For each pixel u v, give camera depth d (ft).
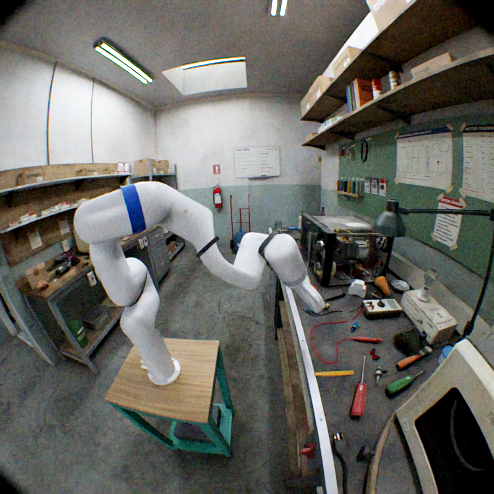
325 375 1.437
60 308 4.371
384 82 2.267
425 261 2.264
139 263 1.611
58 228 4.464
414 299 1.835
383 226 1.964
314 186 11.695
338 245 3.038
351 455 0.689
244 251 1.385
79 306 5.287
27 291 2.770
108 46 2.910
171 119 10.400
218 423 2.587
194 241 1.259
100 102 5.302
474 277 1.241
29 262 3.308
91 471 1.211
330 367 1.522
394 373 1.249
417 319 1.681
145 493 1.215
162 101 9.094
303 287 1.473
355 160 4.302
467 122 0.908
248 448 2.461
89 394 3.097
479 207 1.099
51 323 3.861
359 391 1.138
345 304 2.408
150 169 8.396
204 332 5.839
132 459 1.877
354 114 2.685
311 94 4.653
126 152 8.048
